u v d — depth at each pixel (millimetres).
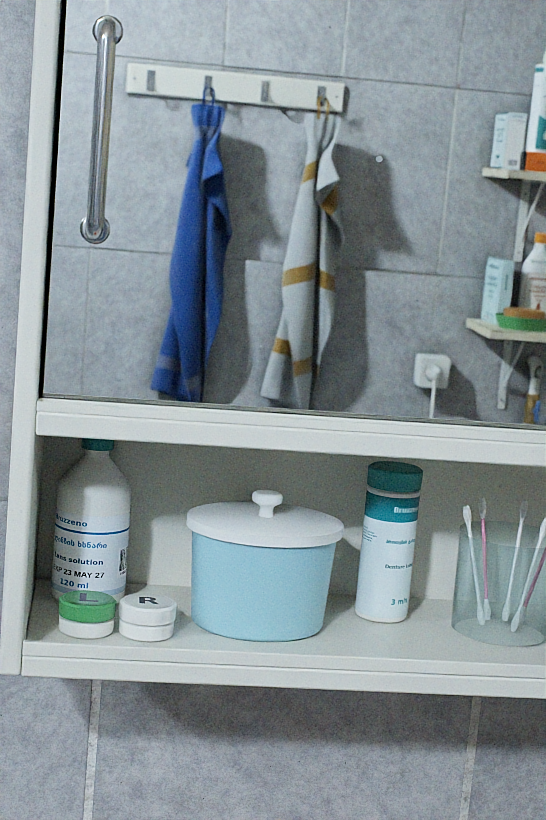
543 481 946
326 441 777
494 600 957
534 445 791
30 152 734
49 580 918
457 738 980
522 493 946
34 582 906
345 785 977
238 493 926
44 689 942
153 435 767
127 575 928
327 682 802
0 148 878
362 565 892
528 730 984
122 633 824
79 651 784
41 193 738
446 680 809
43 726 946
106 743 954
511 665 812
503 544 951
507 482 944
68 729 949
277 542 819
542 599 961
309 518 858
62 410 760
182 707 955
